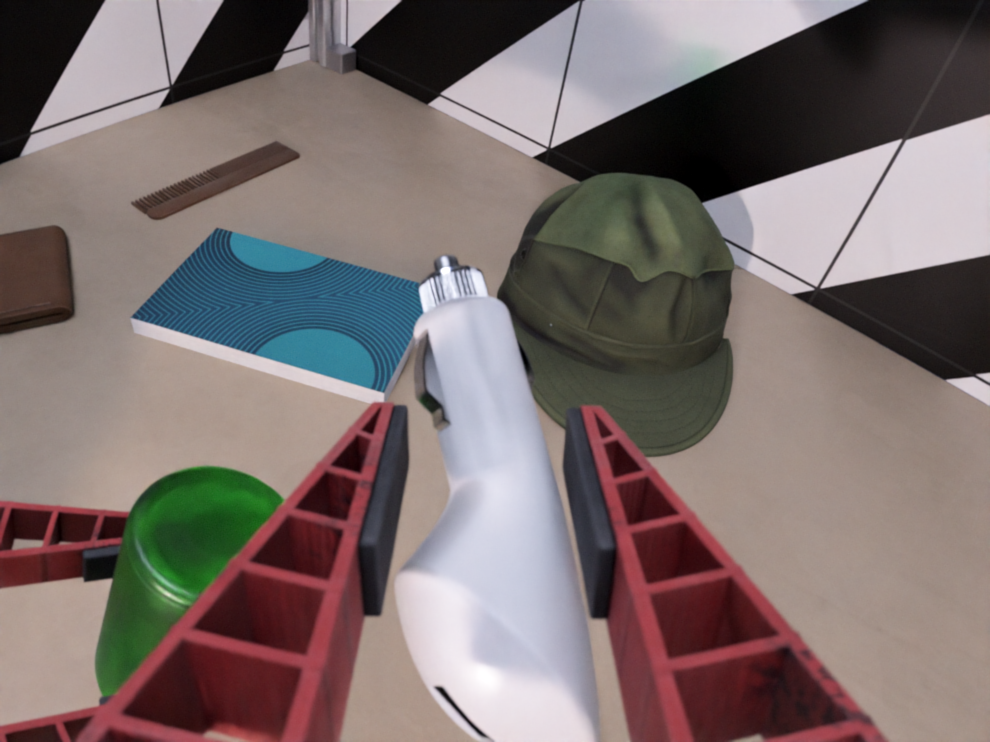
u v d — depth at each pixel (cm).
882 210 58.2
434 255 63.3
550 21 68.2
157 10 68.4
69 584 37.6
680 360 55.0
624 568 6.8
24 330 49.9
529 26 70.0
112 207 61.5
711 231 54.1
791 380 58.8
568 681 7.9
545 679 7.8
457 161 75.6
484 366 9.8
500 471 9.3
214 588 6.3
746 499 49.2
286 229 62.8
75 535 15.1
